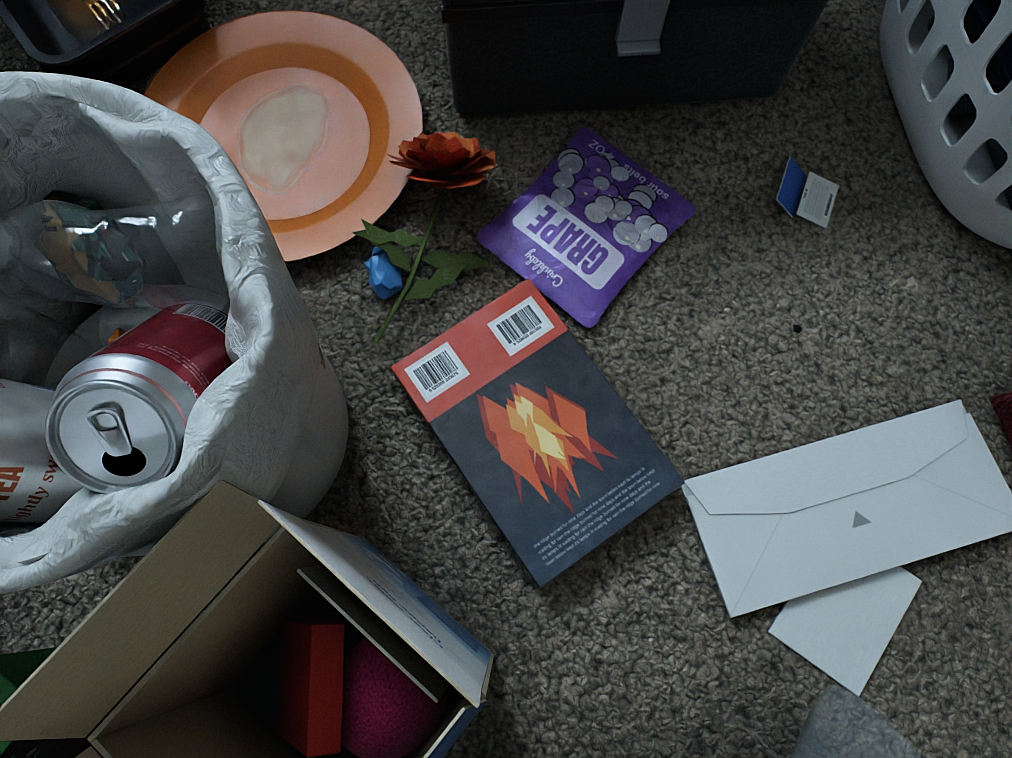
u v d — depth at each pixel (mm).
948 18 543
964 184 577
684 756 508
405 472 567
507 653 529
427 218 630
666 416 578
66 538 283
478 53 575
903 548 539
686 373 588
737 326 599
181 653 354
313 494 524
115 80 648
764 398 582
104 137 362
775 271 613
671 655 527
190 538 309
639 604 537
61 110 347
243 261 311
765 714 515
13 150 366
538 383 562
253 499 329
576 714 516
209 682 438
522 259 610
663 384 586
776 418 577
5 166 367
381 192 619
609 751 510
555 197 620
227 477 307
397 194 615
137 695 342
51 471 328
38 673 283
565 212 614
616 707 518
